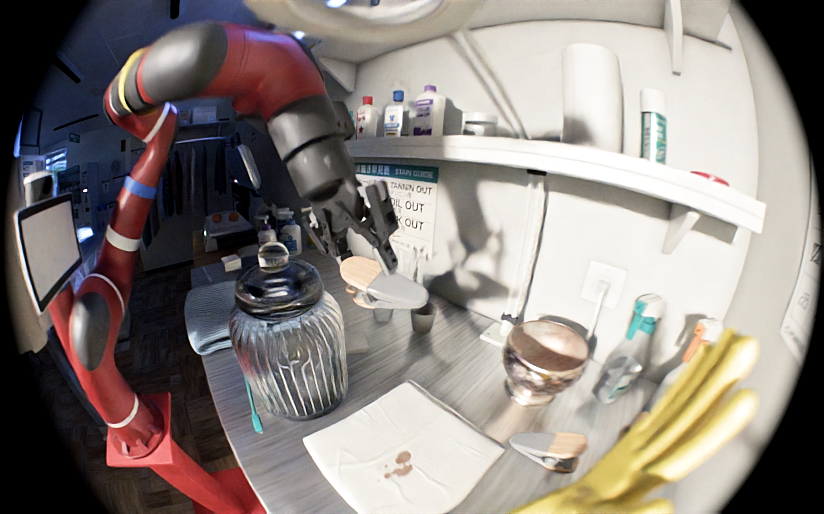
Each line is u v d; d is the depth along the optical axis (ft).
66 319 0.390
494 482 0.717
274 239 2.748
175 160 5.803
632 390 1.058
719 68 0.390
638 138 1.030
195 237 4.333
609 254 1.316
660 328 1.072
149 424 0.838
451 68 1.802
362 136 2.183
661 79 0.779
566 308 1.576
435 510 0.571
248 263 2.659
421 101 1.663
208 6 2.902
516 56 1.419
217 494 1.209
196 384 3.368
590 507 0.216
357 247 3.157
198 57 0.390
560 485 0.626
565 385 0.943
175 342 4.203
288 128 0.780
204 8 2.901
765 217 0.350
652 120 0.752
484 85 0.842
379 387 1.280
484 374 1.401
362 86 2.576
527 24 1.263
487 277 2.001
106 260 0.896
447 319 1.980
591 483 0.309
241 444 0.745
